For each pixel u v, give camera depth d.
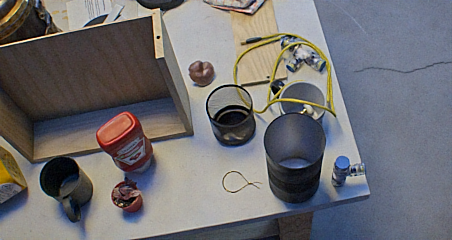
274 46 1.162
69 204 0.906
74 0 1.239
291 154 1.034
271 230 1.550
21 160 1.035
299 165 1.040
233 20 1.195
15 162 1.020
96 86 0.995
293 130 0.935
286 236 1.521
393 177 1.875
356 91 2.042
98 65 0.937
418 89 2.050
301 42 1.146
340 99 1.115
